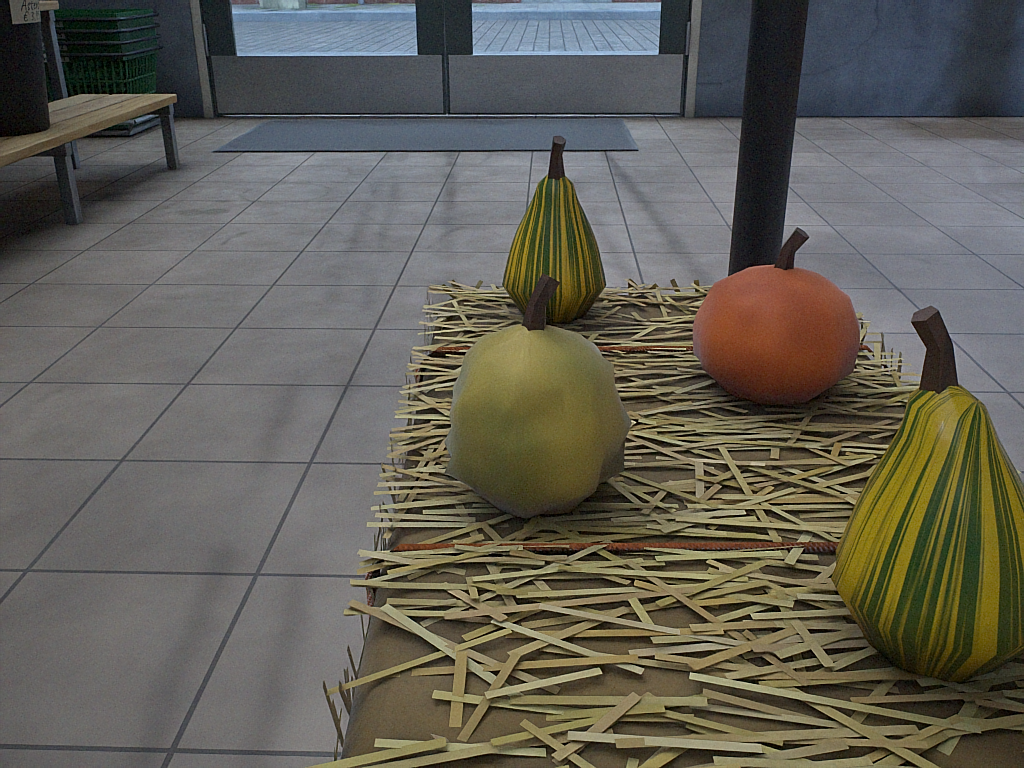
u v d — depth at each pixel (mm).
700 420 504
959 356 1261
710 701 316
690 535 403
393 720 309
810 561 389
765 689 315
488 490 400
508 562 384
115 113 2107
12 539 872
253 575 819
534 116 3255
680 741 294
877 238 1799
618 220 1936
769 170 889
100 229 1896
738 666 327
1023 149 2632
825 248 1738
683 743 293
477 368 394
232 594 794
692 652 338
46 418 1105
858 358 588
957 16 3056
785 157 888
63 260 1698
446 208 2041
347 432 1068
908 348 1288
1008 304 1450
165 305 1470
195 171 2424
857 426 494
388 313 1430
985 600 291
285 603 783
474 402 389
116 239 1826
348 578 814
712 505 420
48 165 2509
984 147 2663
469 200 2108
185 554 848
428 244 1780
